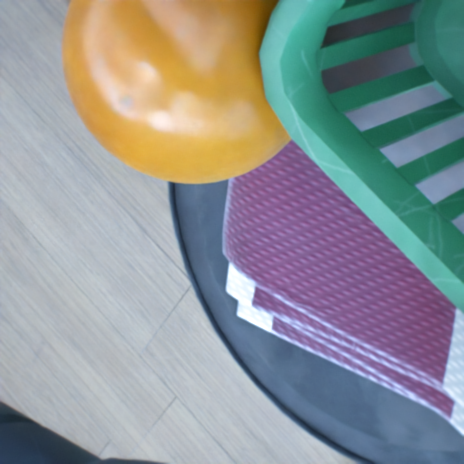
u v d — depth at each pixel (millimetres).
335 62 342
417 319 728
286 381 825
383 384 771
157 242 1493
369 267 736
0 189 1631
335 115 339
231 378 1494
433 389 744
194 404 1547
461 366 712
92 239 1558
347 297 753
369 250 731
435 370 731
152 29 340
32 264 1643
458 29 358
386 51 378
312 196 743
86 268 1583
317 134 335
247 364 853
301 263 765
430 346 728
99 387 1645
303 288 771
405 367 748
